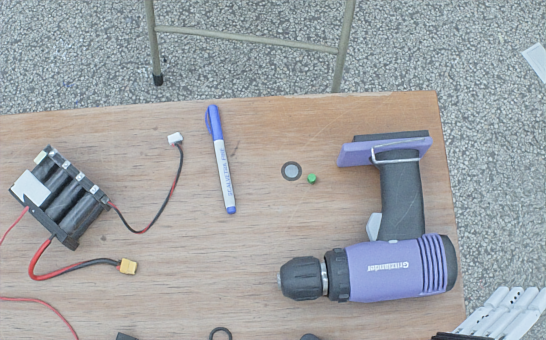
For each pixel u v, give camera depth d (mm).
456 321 713
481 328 572
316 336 690
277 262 735
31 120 790
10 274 727
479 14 1675
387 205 709
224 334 709
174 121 789
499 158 1542
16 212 751
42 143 780
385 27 1656
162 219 750
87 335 706
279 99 799
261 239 744
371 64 1620
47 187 713
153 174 768
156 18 1662
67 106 1582
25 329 706
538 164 1538
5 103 1585
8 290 721
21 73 1613
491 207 1502
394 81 1606
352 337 708
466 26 1662
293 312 717
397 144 706
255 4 1675
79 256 735
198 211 754
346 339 707
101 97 1589
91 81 1603
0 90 1597
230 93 1592
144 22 1658
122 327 710
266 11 1668
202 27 1652
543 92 1602
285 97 800
